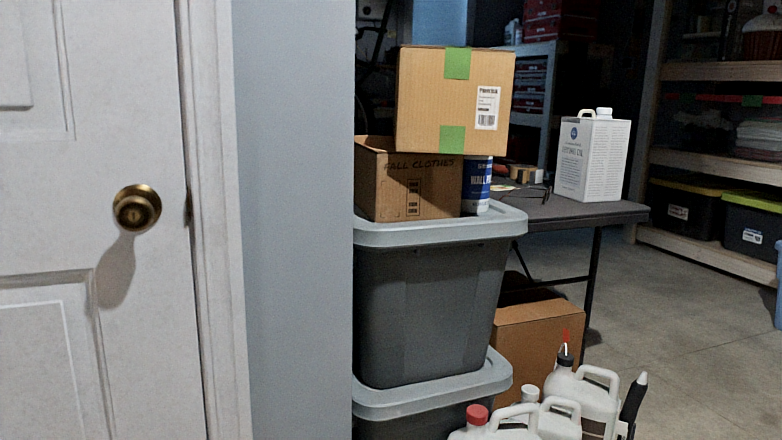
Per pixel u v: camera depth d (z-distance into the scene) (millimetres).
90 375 794
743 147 2902
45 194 699
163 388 832
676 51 3676
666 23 3177
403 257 1008
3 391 742
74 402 785
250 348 872
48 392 767
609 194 1569
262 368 890
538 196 1619
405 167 1008
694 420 1617
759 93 3248
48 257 720
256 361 883
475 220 1023
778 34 2624
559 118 4315
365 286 1023
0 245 693
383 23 2524
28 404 760
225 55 727
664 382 1836
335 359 941
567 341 1579
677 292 2699
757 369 1933
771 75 2608
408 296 1049
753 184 3275
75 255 733
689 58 3190
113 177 727
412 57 920
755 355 2041
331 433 979
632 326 2285
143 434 838
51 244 717
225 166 765
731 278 2931
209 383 851
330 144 836
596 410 1300
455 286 1085
